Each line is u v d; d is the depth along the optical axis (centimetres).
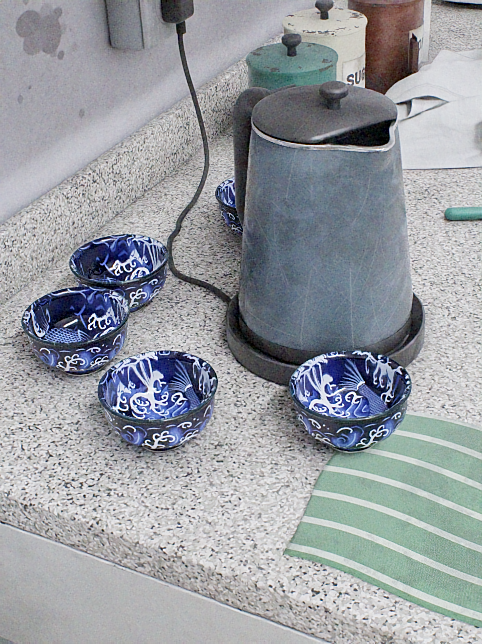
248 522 77.0
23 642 91.3
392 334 90.8
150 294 99.1
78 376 93.4
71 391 91.6
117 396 85.8
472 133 133.7
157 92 125.0
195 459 83.2
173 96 128.5
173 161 127.9
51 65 105.9
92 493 80.4
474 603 69.5
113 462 83.3
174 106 127.7
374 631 69.0
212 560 74.0
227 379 92.0
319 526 76.1
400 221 87.5
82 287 96.1
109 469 82.7
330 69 121.0
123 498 79.8
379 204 84.1
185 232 115.3
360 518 76.7
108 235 115.5
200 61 132.5
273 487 80.1
